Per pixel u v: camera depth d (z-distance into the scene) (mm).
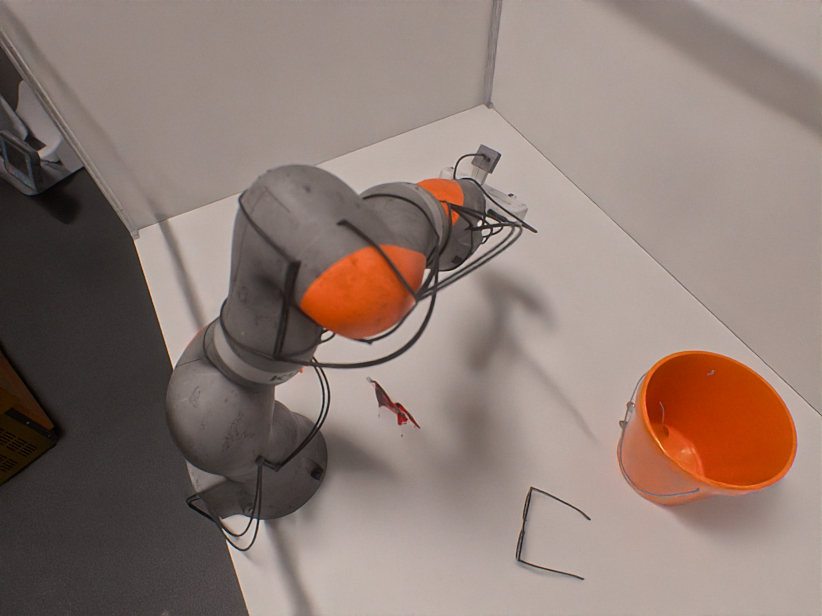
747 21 988
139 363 2141
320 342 688
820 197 1001
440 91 1771
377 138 1786
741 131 1088
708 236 1274
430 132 1823
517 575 1022
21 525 1785
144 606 1637
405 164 1728
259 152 1595
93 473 1883
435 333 1347
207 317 1391
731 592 997
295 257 526
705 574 1016
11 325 2264
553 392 1244
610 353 1302
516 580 1017
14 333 2240
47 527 1779
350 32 1457
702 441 1131
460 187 932
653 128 1288
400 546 1056
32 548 1742
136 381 2094
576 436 1181
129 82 1270
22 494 1845
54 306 2318
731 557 1032
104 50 1195
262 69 1410
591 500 1100
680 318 1357
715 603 987
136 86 1285
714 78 1093
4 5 1051
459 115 1875
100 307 2309
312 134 1643
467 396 1243
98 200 2705
